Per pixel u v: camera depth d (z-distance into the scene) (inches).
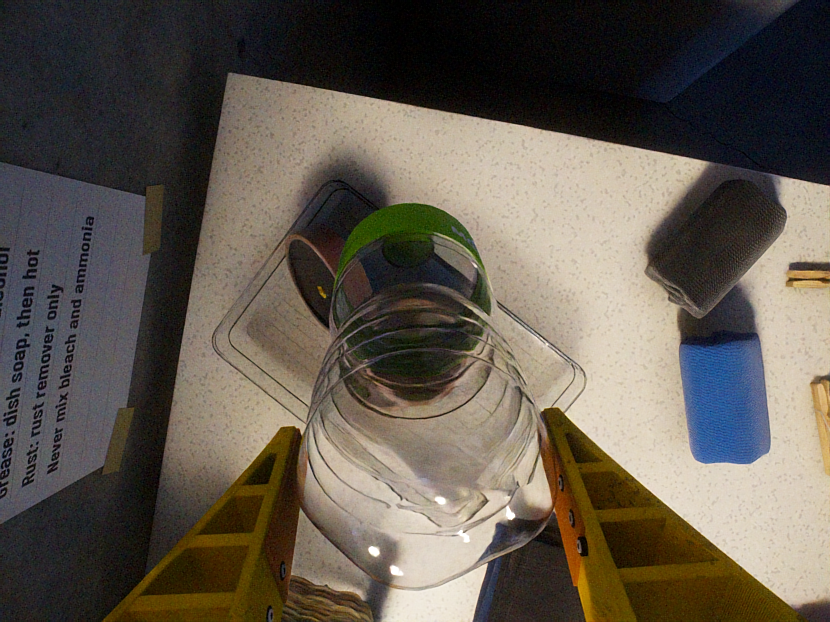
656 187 17.13
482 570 18.32
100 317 15.07
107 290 15.14
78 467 15.40
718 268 15.11
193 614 4.30
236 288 18.27
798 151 49.31
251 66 21.49
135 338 17.08
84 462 15.65
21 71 10.83
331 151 17.76
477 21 39.94
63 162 12.54
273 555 4.89
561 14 36.39
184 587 4.84
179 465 18.82
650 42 37.66
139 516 19.80
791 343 17.15
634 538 4.79
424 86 51.26
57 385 13.82
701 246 15.18
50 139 11.99
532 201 17.42
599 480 5.26
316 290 16.18
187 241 19.30
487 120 17.36
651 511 4.72
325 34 29.92
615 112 50.23
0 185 10.84
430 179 17.60
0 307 11.48
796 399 17.25
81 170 13.20
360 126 17.64
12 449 12.65
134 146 15.11
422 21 50.89
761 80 49.14
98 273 14.59
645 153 17.08
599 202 17.28
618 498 5.23
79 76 12.46
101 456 16.47
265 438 18.54
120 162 14.64
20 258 11.76
